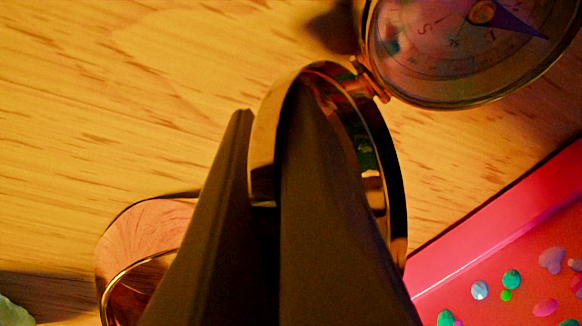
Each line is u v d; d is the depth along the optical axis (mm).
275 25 95
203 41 95
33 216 124
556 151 147
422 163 138
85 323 176
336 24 97
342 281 52
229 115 111
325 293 52
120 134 108
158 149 114
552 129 138
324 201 61
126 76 97
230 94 106
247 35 96
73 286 154
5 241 129
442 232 171
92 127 105
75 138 106
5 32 83
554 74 120
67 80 94
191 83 102
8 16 81
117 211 129
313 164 67
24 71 90
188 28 92
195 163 121
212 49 96
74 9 83
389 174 109
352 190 80
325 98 95
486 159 143
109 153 112
